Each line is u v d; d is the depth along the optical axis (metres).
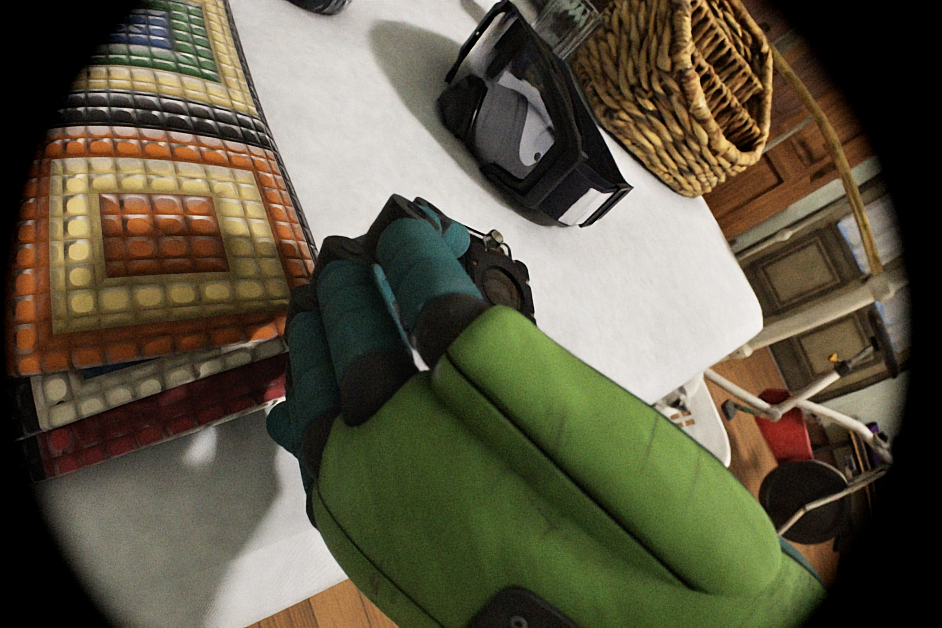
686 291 0.490
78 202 0.117
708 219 0.740
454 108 0.300
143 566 0.110
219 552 0.125
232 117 0.176
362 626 0.675
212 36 0.188
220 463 0.137
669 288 0.458
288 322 0.117
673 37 0.457
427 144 0.293
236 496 0.136
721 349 0.507
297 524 0.144
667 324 0.412
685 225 0.614
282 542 0.139
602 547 0.055
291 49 0.246
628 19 0.511
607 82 0.538
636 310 0.381
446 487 0.060
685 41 0.446
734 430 1.993
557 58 0.388
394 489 0.063
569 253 0.347
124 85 0.143
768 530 0.053
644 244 0.469
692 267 0.547
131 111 0.141
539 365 0.058
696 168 0.587
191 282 0.132
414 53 0.336
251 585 0.131
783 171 1.912
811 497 1.489
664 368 0.369
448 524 0.059
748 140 0.649
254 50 0.226
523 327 0.061
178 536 0.120
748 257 3.156
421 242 0.078
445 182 0.288
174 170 0.144
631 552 0.053
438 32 0.380
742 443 1.999
